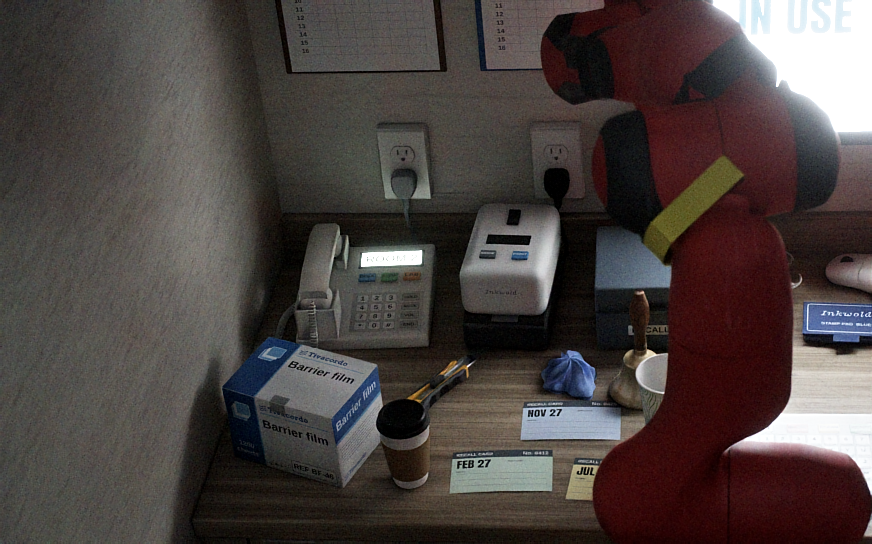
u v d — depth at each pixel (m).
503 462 2.219
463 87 2.472
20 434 1.669
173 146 2.123
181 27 2.155
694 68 1.585
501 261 2.360
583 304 2.481
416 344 2.427
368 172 2.575
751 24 2.255
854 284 2.440
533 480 2.188
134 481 1.988
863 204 2.502
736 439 1.575
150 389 2.041
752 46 1.590
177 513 2.143
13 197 1.651
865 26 2.238
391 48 2.434
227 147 2.352
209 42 2.270
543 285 2.347
